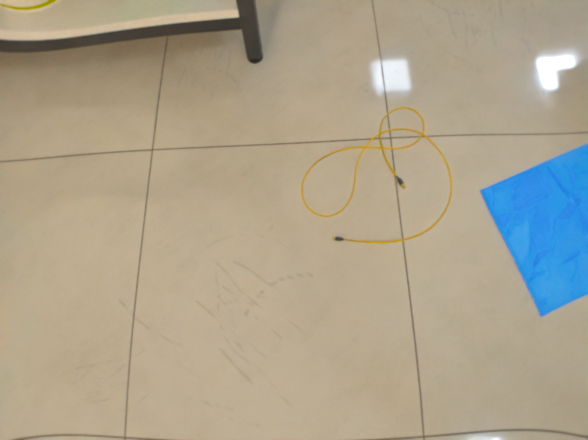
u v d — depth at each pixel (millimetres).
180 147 906
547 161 841
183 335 762
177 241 828
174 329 767
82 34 862
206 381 731
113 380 739
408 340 735
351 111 913
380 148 876
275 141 897
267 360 737
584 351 707
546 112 885
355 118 906
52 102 979
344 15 1014
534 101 897
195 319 771
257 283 788
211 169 882
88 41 892
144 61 1002
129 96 966
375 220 819
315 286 779
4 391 742
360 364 726
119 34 881
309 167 870
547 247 773
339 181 854
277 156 884
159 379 736
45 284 812
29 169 914
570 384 689
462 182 837
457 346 726
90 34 873
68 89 990
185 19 846
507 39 964
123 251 828
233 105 937
